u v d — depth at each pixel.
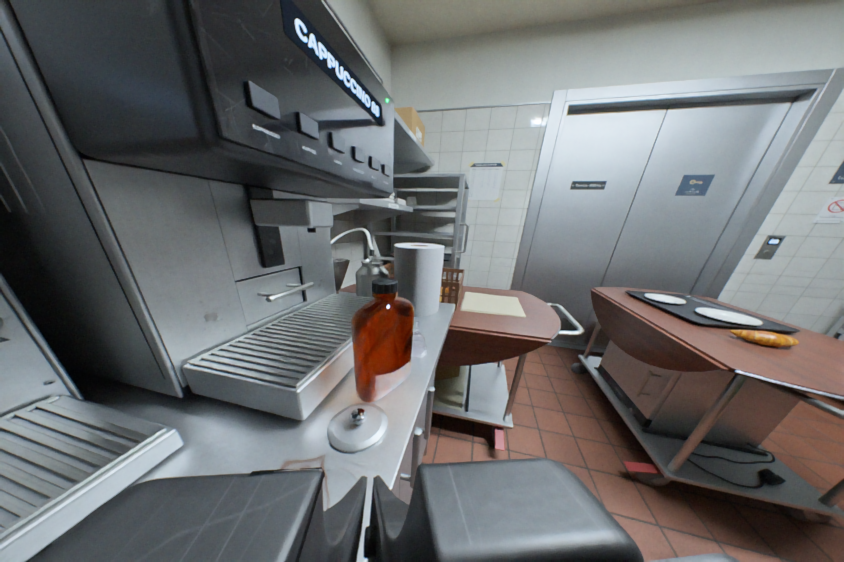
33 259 0.259
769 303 1.442
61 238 0.233
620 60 1.221
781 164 1.211
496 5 1.140
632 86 1.237
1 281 0.227
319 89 0.238
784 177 1.225
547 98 1.343
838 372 0.609
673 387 0.899
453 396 1.127
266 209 0.328
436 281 0.583
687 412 0.919
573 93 1.301
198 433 0.259
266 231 0.366
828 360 0.666
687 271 1.546
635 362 1.081
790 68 1.100
